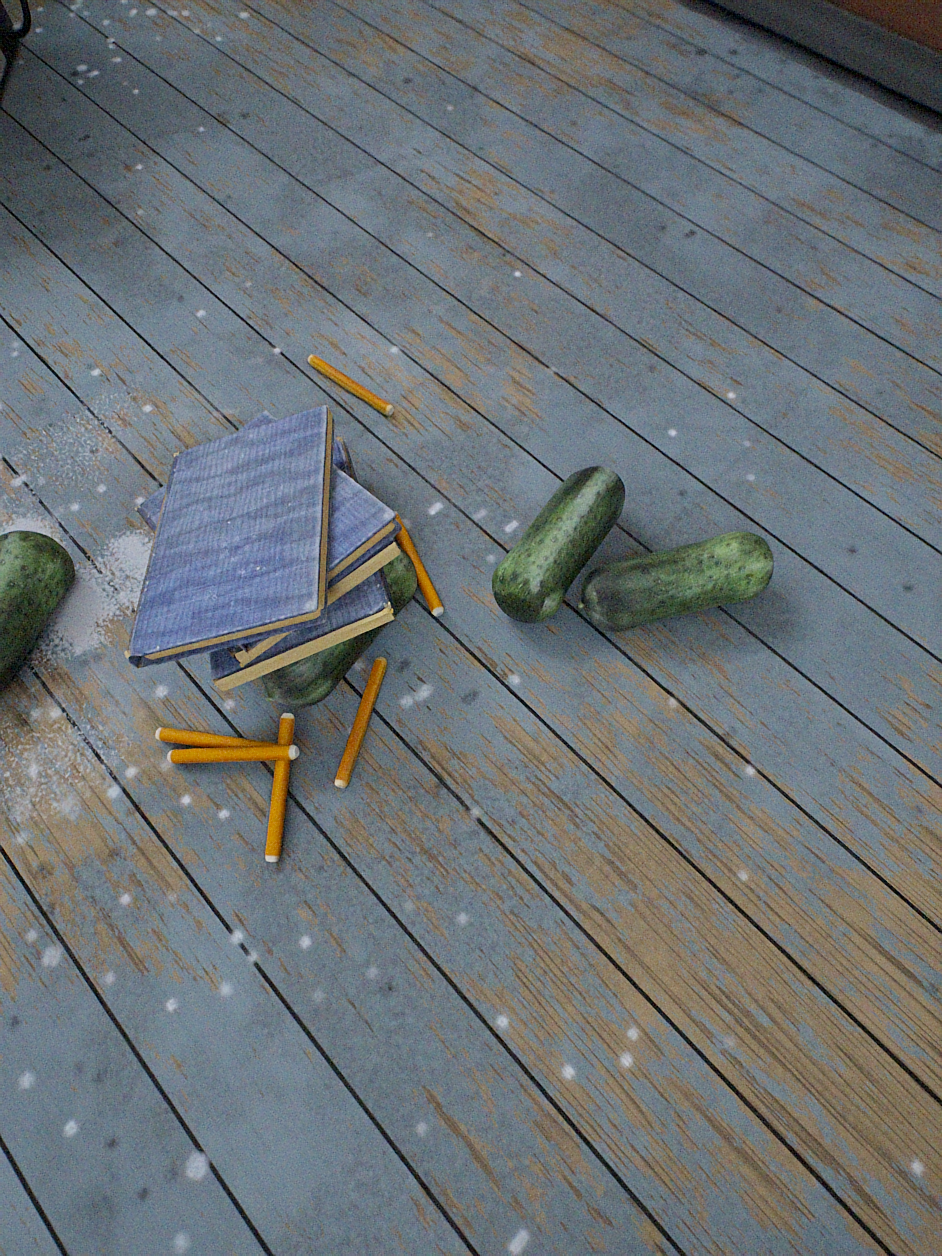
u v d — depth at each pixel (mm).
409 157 695
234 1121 375
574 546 454
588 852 428
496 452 549
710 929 410
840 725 458
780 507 526
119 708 468
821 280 620
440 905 417
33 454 553
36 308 617
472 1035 389
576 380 578
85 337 603
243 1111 376
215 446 475
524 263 633
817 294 614
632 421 560
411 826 435
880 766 447
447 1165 366
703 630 486
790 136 701
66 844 433
